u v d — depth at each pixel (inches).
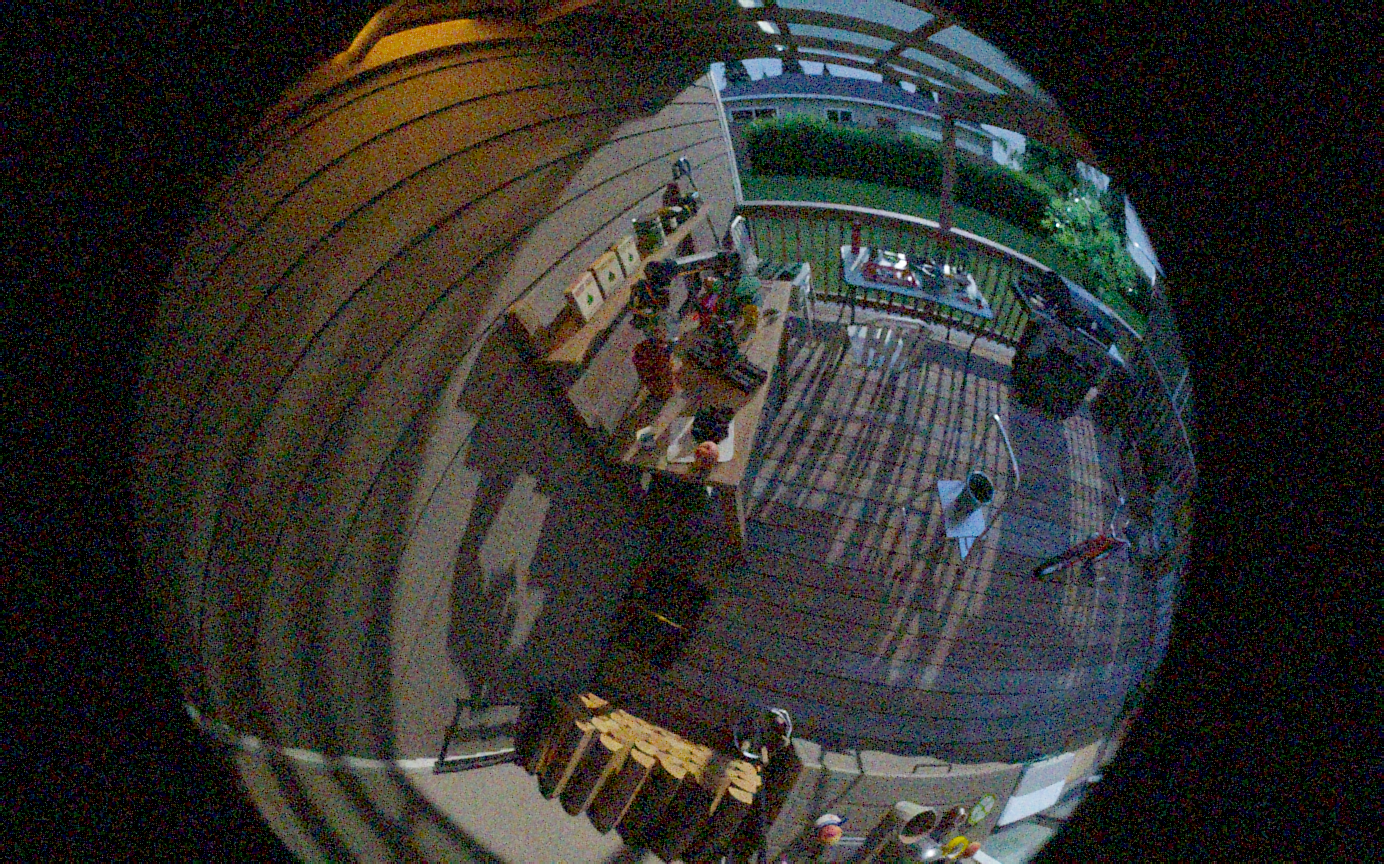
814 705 49.20
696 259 34.35
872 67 26.25
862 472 71.97
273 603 11.25
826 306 107.88
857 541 64.15
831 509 69.71
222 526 7.26
